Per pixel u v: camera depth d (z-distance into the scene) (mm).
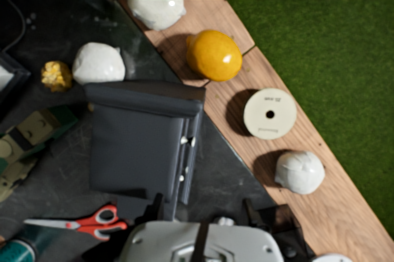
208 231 166
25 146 388
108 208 490
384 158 1399
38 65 439
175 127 241
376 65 1293
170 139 244
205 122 455
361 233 500
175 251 146
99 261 164
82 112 457
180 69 434
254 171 475
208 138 462
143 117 240
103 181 257
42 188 496
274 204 490
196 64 374
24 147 388
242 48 425
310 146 461
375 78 1298
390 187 1436
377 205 1471
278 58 1291
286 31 1266
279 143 461
